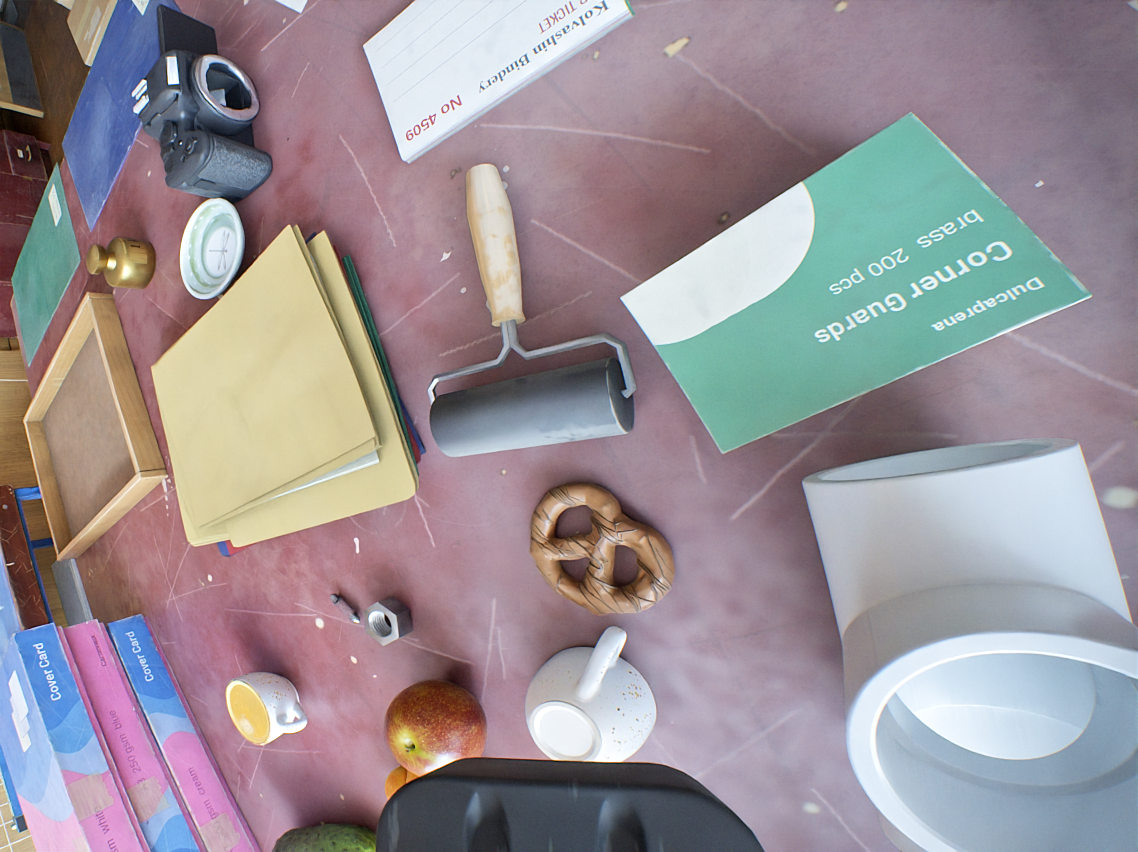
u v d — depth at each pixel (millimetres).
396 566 383
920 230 145
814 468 207
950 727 172
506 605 323
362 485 368
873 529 149
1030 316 129
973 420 169
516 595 318
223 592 548
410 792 70
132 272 575
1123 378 141
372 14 347
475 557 337
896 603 141
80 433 776
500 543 323
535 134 279
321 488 397
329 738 452
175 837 519
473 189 287
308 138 405
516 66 273
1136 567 141
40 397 834
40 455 880
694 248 232
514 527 316
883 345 155
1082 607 108
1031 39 145
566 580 283
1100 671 124
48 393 831
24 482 2306
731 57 209
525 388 266
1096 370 145
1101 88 136
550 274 285
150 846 502
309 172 408
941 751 136
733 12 205
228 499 467
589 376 242
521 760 84
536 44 264
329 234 399
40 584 1350
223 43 471
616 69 244
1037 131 148
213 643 574
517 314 277
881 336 155
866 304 157
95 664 605
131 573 707
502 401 274
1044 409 155
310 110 400
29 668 547
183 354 499
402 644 385
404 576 379
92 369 725
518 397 267
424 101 318
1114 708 116
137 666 629
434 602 362
